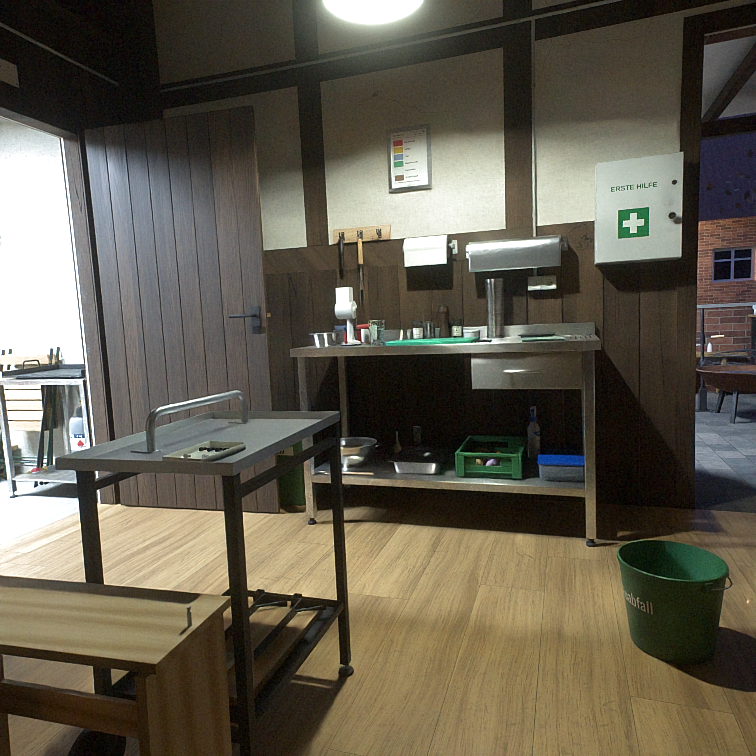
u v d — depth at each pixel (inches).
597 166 106.14
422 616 76.79
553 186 114.28
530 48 112.81
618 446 115.99
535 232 115.57
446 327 119.40
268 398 117.48
